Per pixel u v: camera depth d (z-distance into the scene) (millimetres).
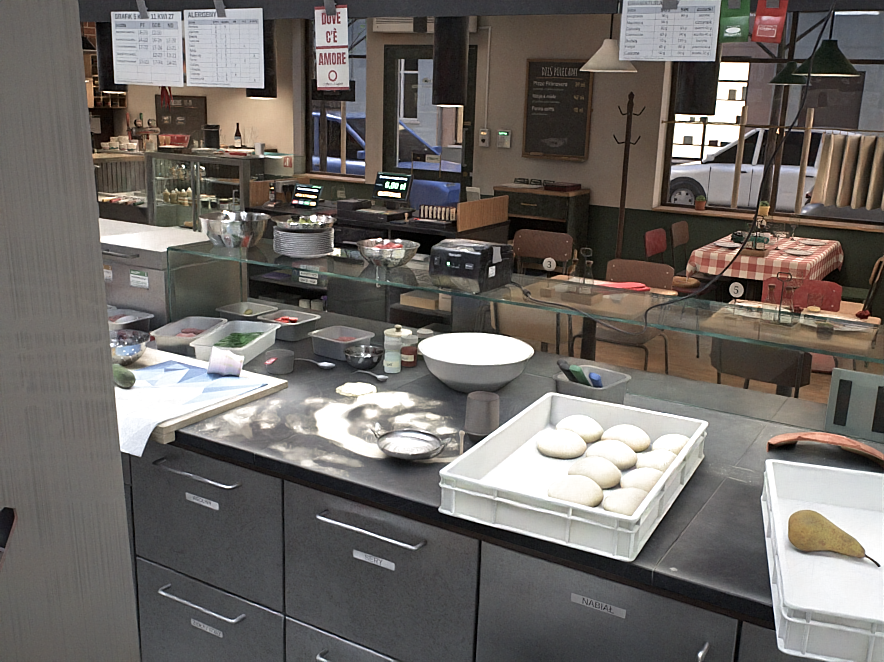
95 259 232
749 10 1854
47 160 220
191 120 9998
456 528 1863
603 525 1659
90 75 10011
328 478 2002
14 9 210
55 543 234
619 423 2234
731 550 1723
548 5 2070
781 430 2363
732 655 1624
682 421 2159
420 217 5814
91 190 229
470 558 1882
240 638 2307
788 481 1916
